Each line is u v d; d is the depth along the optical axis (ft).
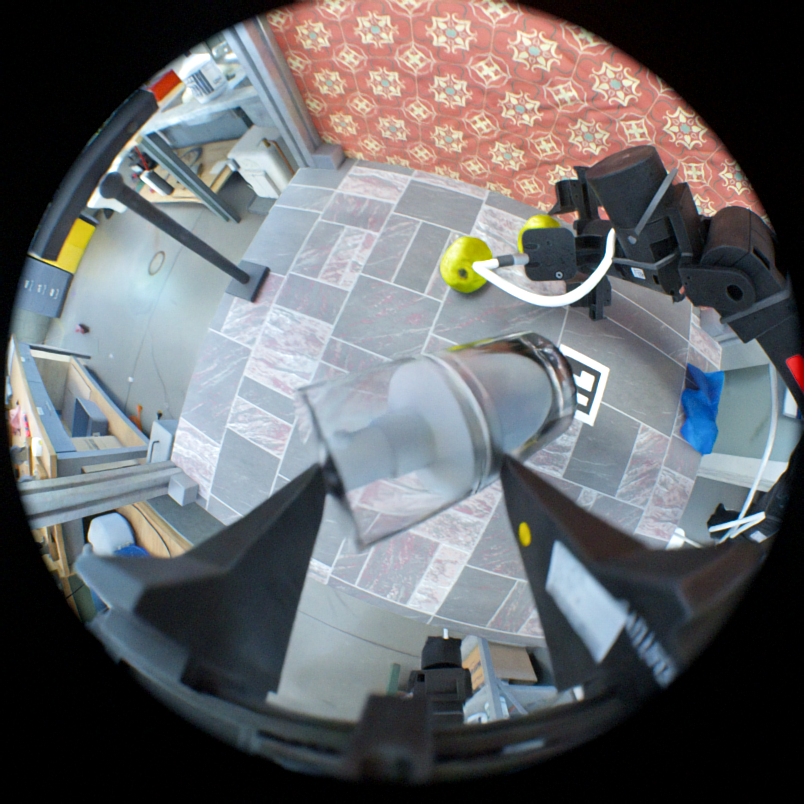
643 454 1.072
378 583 1.140
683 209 0.331
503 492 0.303
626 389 1.104
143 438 3.642
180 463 1.268
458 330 1.189
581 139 0.679
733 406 1.815
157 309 4.547
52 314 4.811
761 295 0.238
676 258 0.453
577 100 0.522
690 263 0.370
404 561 1.140
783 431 1.007
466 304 1.194
